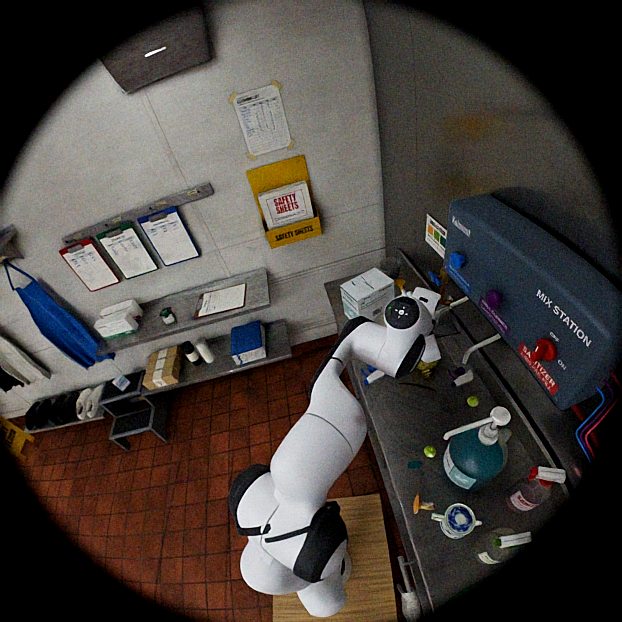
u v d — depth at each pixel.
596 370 0.421
